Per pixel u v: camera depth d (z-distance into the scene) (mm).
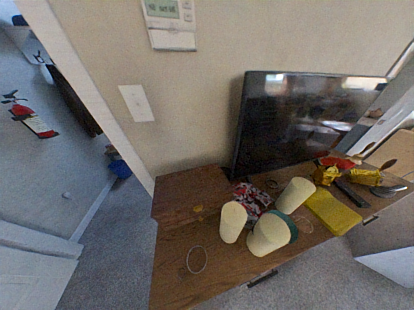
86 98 287
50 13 196
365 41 416
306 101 346
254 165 488
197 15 260
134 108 340
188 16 241
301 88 311
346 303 681
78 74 256
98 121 327
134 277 810
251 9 279
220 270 296
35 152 843
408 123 1098
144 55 278
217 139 515
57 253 783
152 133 411
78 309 683
